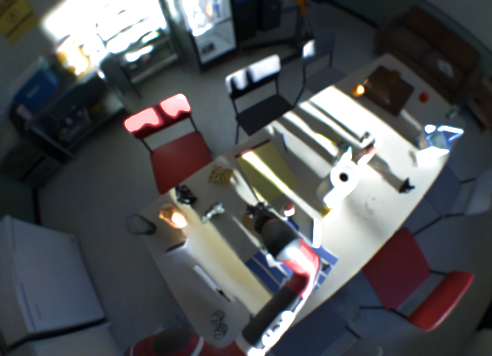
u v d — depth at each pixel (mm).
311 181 956
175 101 1189
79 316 1105
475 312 1006
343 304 1318
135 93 2391
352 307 1299
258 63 1222
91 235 1706
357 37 2512
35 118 1365
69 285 1222
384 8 2222
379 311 1251
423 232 1432
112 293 1483
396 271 985
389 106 1086
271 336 441
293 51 2421
